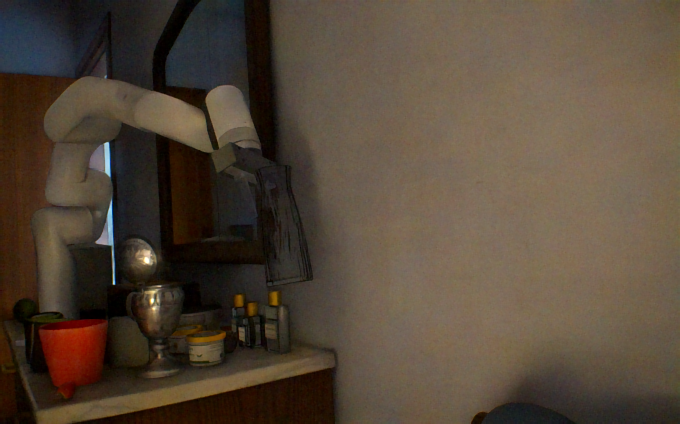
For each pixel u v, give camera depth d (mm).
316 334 1098
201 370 934
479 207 735
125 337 984
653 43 536
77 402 771
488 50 716
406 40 848
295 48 1133
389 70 884
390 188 890
